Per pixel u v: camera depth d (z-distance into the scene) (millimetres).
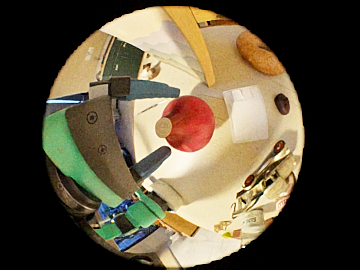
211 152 126
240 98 74
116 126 3419
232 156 102
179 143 84
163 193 193
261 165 64
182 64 79
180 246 270
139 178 69
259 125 61
